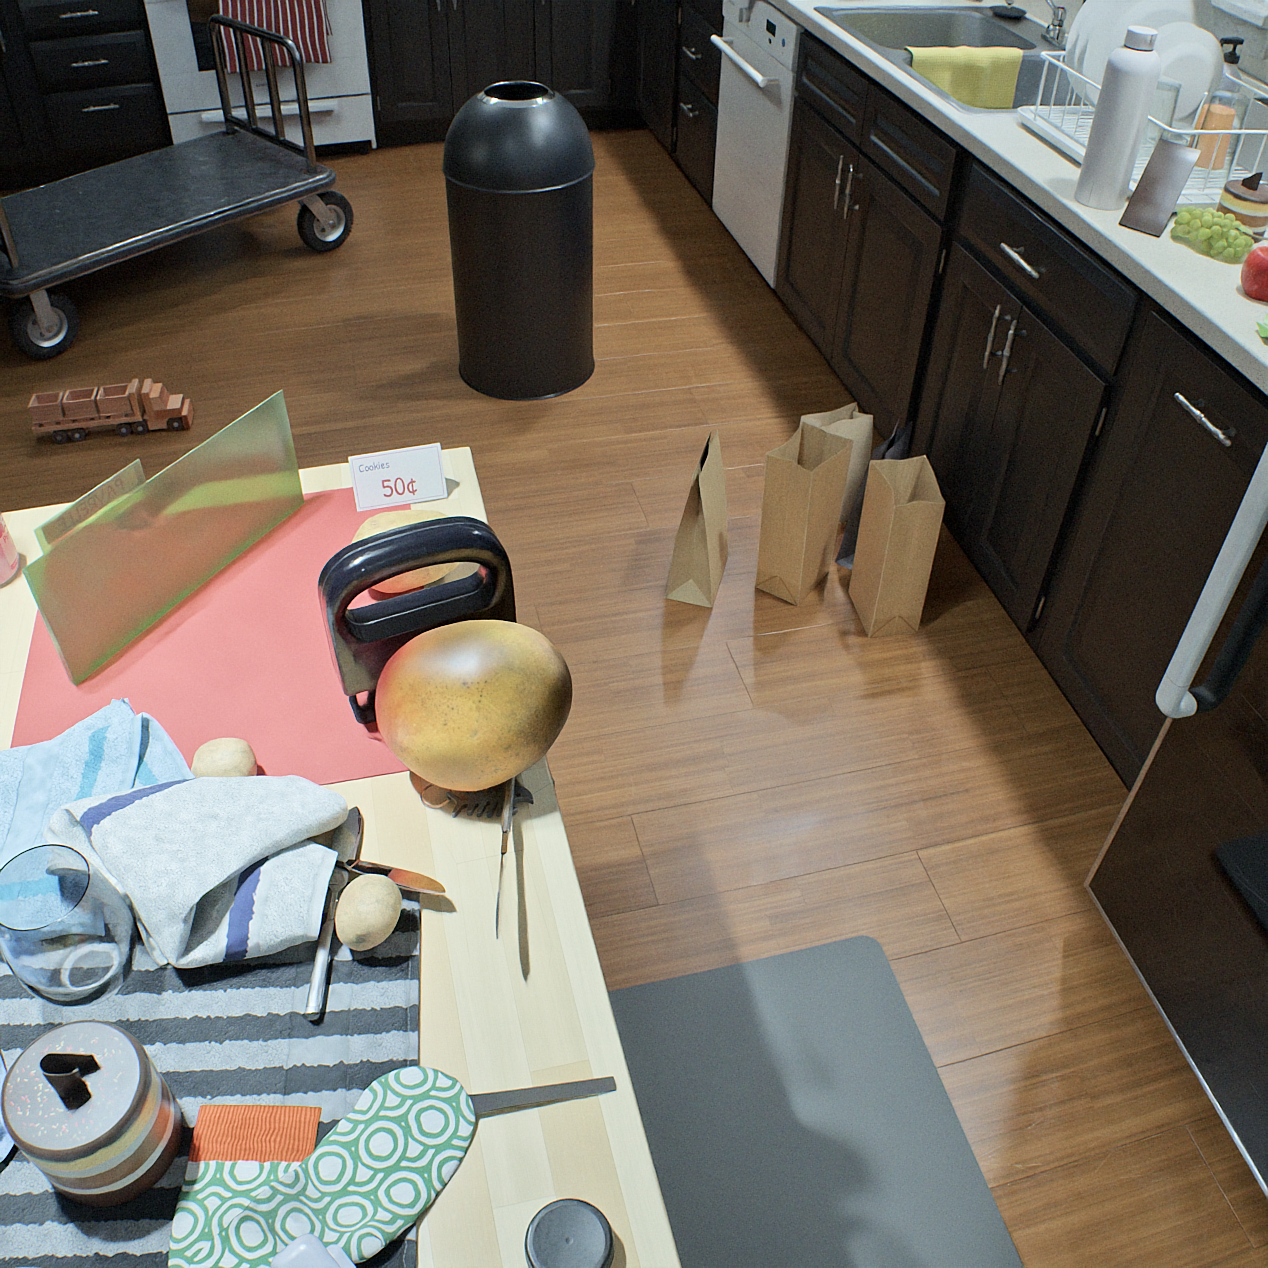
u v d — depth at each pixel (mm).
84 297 3408
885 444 2329
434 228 3785
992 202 2024
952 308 2241
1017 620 2190
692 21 3521
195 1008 715
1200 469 1602
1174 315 1576
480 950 762
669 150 4004
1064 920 1851
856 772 2082
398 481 1111
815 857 1941
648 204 3969
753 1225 1465
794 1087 1614
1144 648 1803
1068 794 2051
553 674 808
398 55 4066
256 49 3812
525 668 797
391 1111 661
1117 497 1815
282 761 876
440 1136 657
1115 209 1766
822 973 1755
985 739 2147
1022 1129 1584
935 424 2413
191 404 2883
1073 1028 1705
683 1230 1459
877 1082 1621
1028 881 1909
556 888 801
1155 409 1690
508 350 2883
